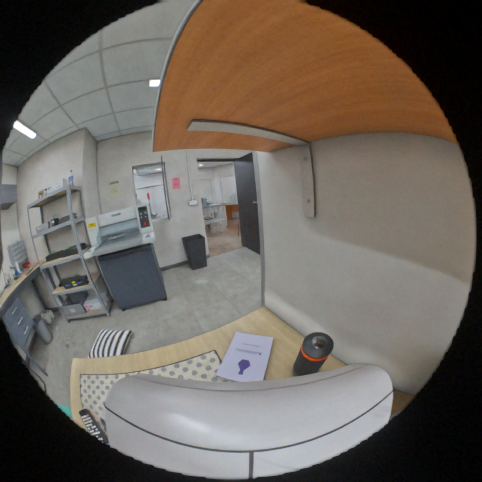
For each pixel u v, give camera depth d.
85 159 1.262
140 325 1.342
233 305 1.686
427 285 0.072
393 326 0.120
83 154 1.172
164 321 1.445
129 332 1.137
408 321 0.093
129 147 1.952
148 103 1.237
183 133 0.162
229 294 1.901
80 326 1.053
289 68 0.052
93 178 1.631
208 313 1.580
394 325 0.118
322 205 0.242
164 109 0.096
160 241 2.593
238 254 3.143
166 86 0.065
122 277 1.472
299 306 0.339
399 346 0.092
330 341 0.188
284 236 0.347
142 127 1.825
